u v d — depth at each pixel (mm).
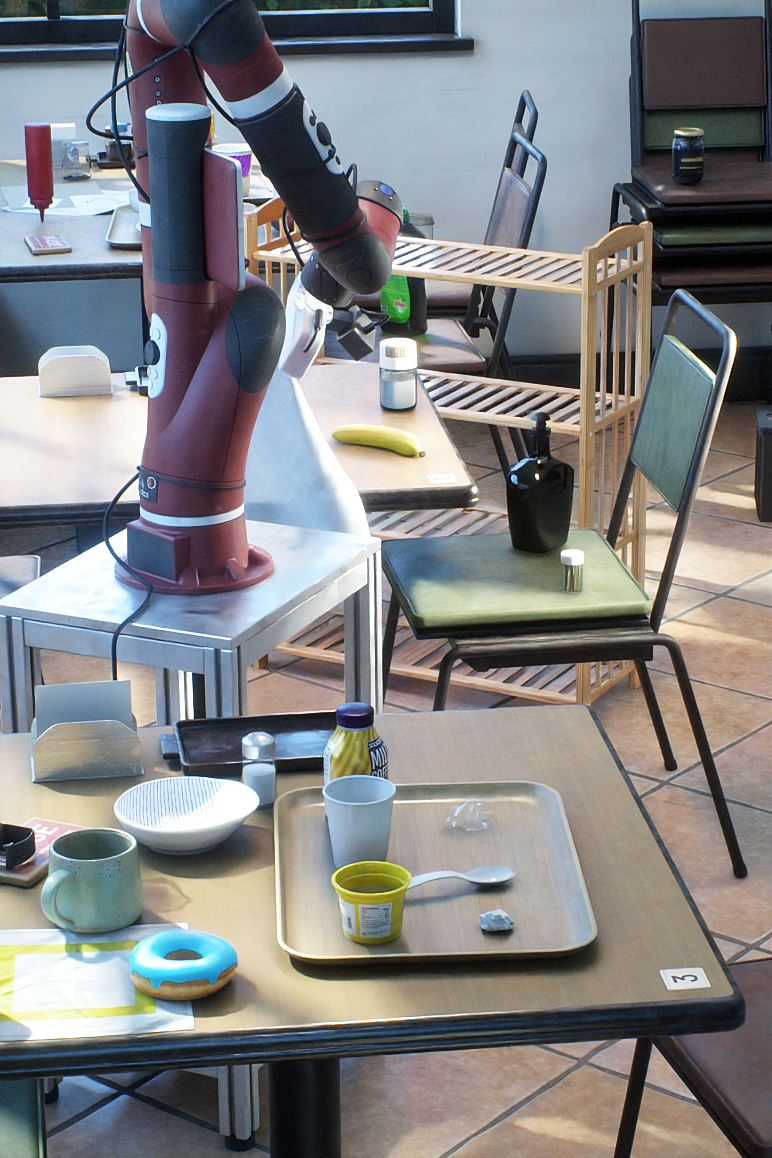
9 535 6129
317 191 3545
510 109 6843
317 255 3623
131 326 6903
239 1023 2447
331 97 6779
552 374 7056
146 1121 3700
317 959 2530
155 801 2861
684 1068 2907
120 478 4039
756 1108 2798
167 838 2750
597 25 6802
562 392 5084
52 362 4463
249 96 3468
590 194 6937
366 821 2706
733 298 6546
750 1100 2813
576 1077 3802
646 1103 3733
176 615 3466
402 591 4333
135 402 4441
